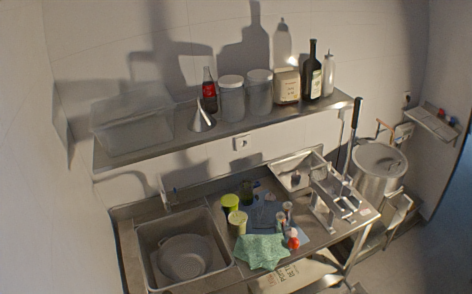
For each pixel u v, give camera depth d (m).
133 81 1.134
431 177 2.075
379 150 1.839
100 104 1.124
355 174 1.677
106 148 1.068
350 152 1.153
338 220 1.392
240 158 1.588
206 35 1.151
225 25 1.158
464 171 2.728
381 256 2.064
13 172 0.484
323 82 1.390
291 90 1.213
